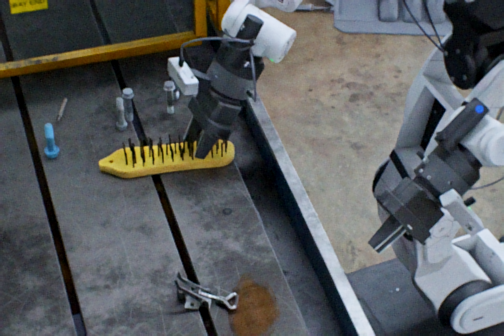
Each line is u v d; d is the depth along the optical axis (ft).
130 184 7.677
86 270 7.153
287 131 12.298
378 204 8.994
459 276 9.180
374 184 8.727
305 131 12.297
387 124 12.371
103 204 7.548
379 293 9.986
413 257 8.707
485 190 11.675
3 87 8.369
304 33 13.476
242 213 7.488
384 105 12.586
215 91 7.556
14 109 8.202
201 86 7.487
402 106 12.573
